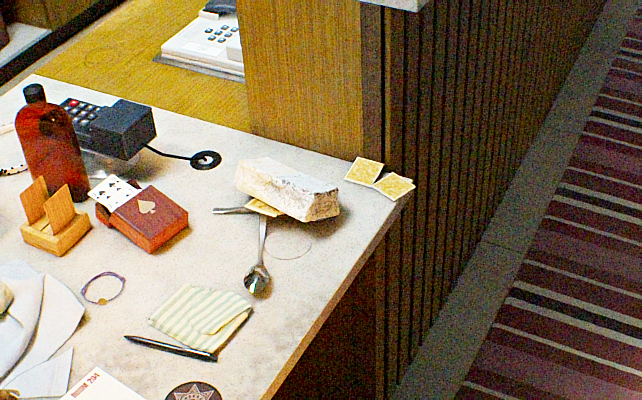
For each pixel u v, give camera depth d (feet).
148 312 3.780
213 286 3.891
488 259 7.459
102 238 4.185
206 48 5.405
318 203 4.053
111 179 4.317
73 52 5.689
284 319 3.714
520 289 7.128
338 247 4.056
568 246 7.509
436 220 5.714
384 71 4.121
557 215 7.837
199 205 4.349
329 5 4.010
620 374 6.360
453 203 5.952
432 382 6.445
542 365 6.483
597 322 6.787
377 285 4.932
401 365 5.918
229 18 5.715
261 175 4.160
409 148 4.694
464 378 6.457
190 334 3.637
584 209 7.885
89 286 3.924
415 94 4.530
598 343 6.615
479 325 6.868
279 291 3.848
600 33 10.520
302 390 6.015
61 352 3.612
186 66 5.429
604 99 9.312
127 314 3.776
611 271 7.235
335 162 4.575
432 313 6.330
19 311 3.683
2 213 4.375
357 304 5.094
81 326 3.728
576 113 9.149
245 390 3.419
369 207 4.273
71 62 5.582
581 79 9.685
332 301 3.829
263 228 4.147
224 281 3.913
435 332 6.837
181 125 4.923
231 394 3.406
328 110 4.429
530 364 6.499
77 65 5.545
